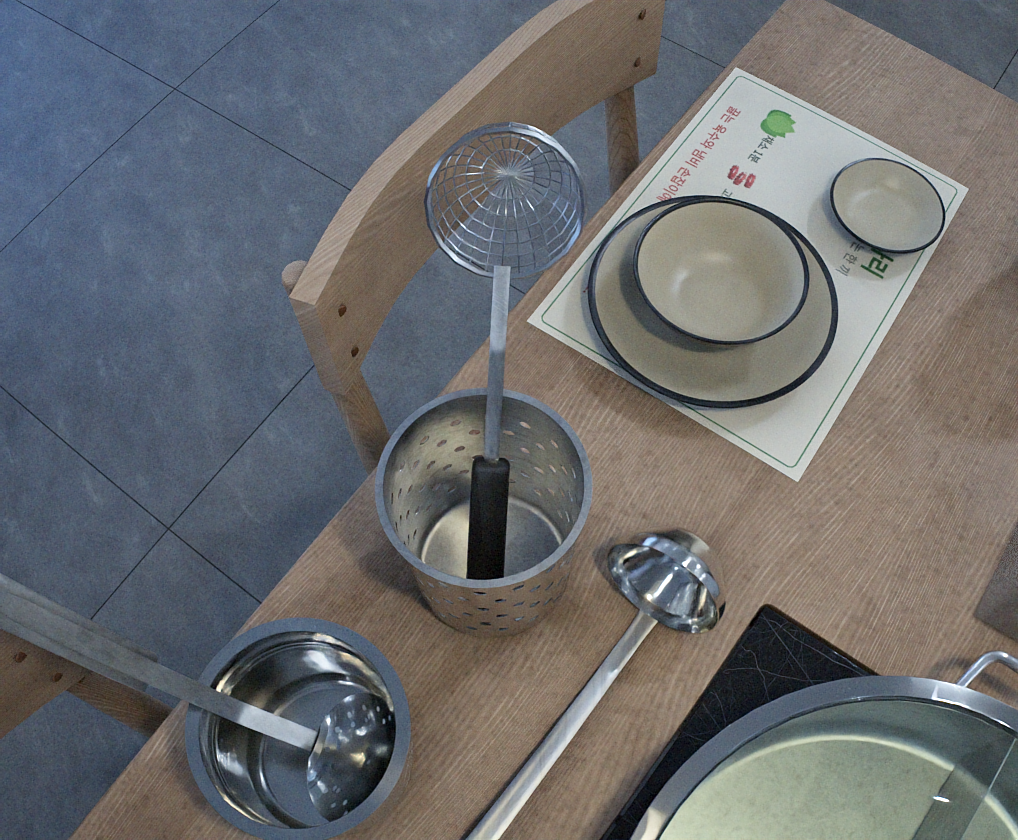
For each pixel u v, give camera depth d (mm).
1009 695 600
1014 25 1851
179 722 598
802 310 700
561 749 579
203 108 1755
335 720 538
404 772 551
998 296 721
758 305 693
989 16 1859
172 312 1575
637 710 601
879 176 748
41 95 1785
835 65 816
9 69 1819
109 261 1619
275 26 1840
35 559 1406
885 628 620
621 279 709
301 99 1758
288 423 1493
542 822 574
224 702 507
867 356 699
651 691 606
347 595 632
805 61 818
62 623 437
